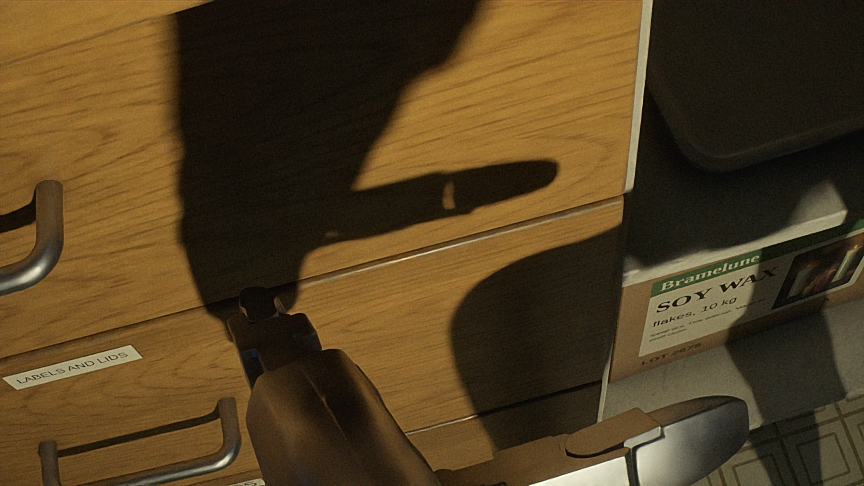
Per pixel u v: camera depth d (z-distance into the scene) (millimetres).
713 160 577
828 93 612
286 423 263
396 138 358
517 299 496
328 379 278
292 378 282
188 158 340
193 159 341
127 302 413
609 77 354
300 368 287
